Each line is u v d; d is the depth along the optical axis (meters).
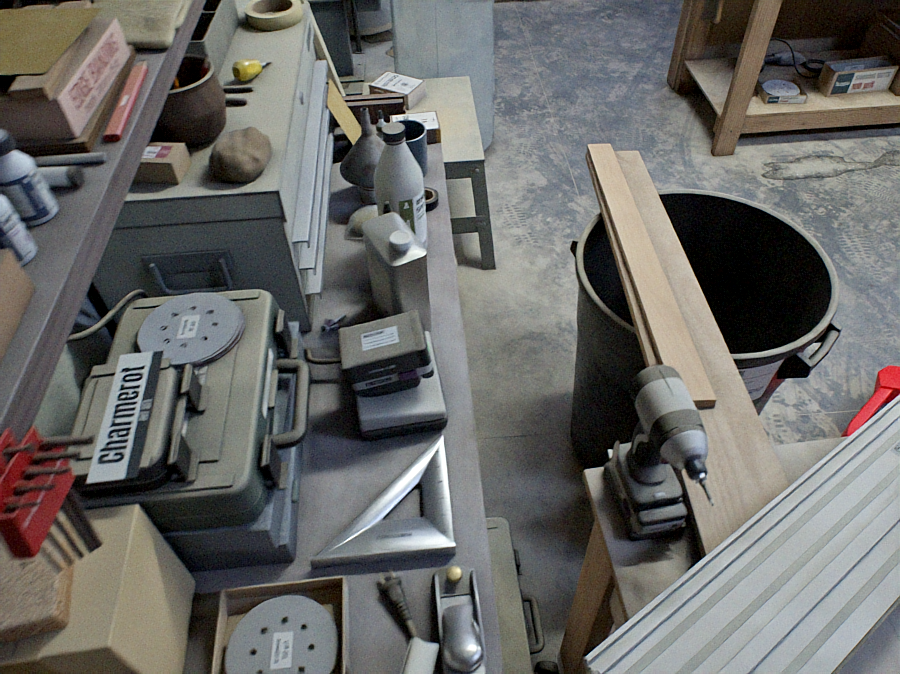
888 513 0.887
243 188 0.935
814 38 3.233
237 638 0.789
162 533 0.823
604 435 1.749
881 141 3.020
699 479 0.761
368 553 0.851
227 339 0.860
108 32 0.702
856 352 2.220
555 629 1.669
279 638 0.787
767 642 0.746
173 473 0.722
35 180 0.551
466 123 2.389
